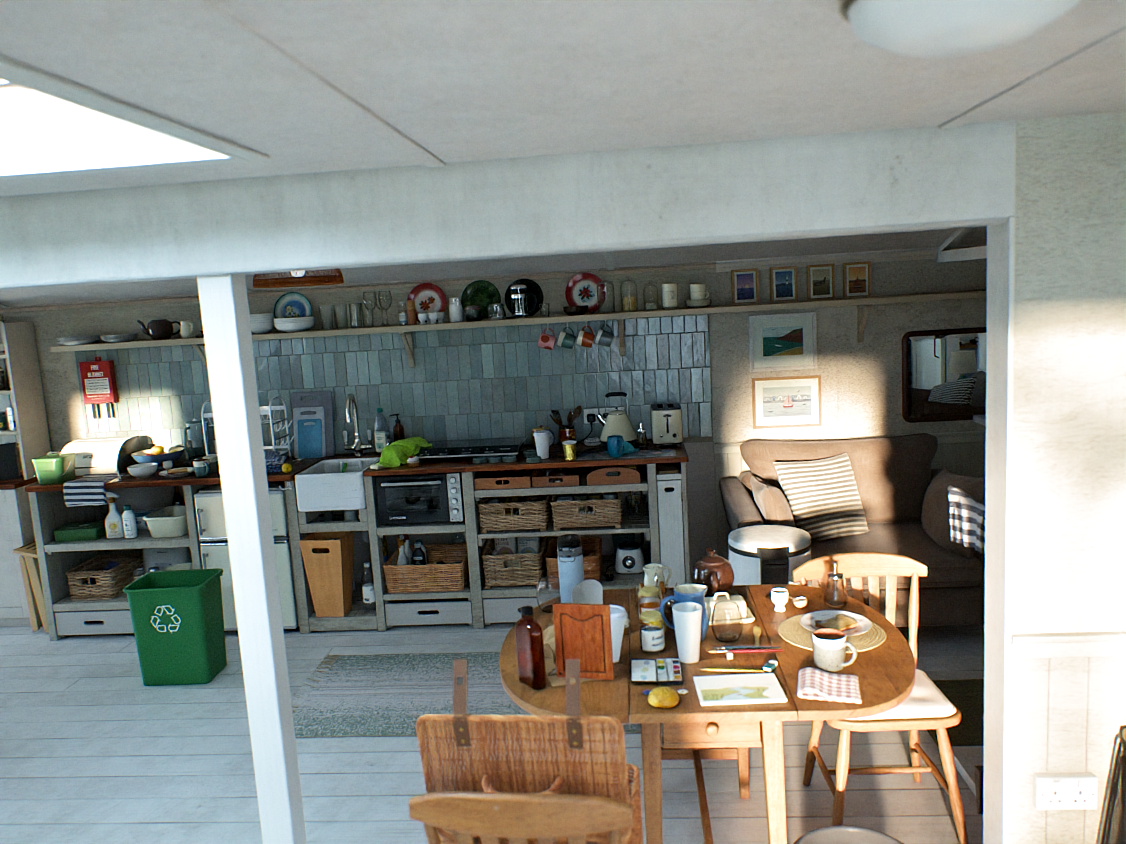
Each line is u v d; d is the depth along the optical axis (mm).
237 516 2324
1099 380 2093
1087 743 2214
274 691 2388
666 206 2107
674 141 2028
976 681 3798
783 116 1804
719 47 1252
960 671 3920
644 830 2907
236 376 2270
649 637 2475
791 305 4755
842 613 2644
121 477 4955
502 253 2154
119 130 1851
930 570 4037
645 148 2092
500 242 2150
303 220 2181
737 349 5030
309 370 5242
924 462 4677
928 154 2043
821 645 2302
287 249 2195
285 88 1332
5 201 2235
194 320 5259
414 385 5205
